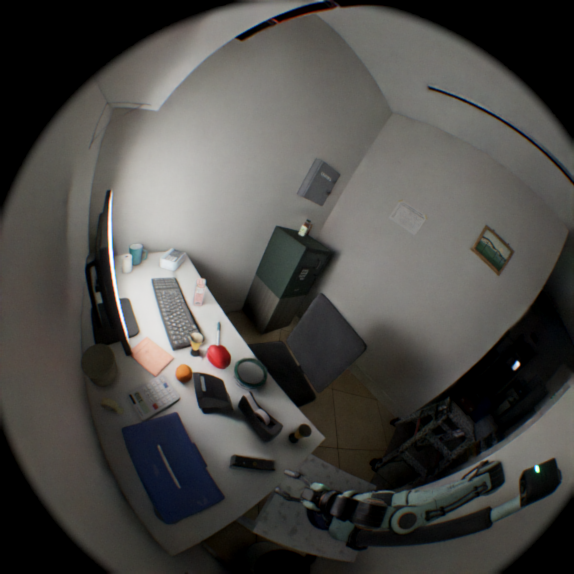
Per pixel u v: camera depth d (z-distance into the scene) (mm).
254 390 641
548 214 548
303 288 1857
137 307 611
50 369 130
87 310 445
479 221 1072
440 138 1005
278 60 413
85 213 405
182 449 326
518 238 862
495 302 1127
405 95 762
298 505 476
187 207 930
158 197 749
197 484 281
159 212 817
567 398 183
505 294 1053
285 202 1437
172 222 926
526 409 2488
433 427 1085
